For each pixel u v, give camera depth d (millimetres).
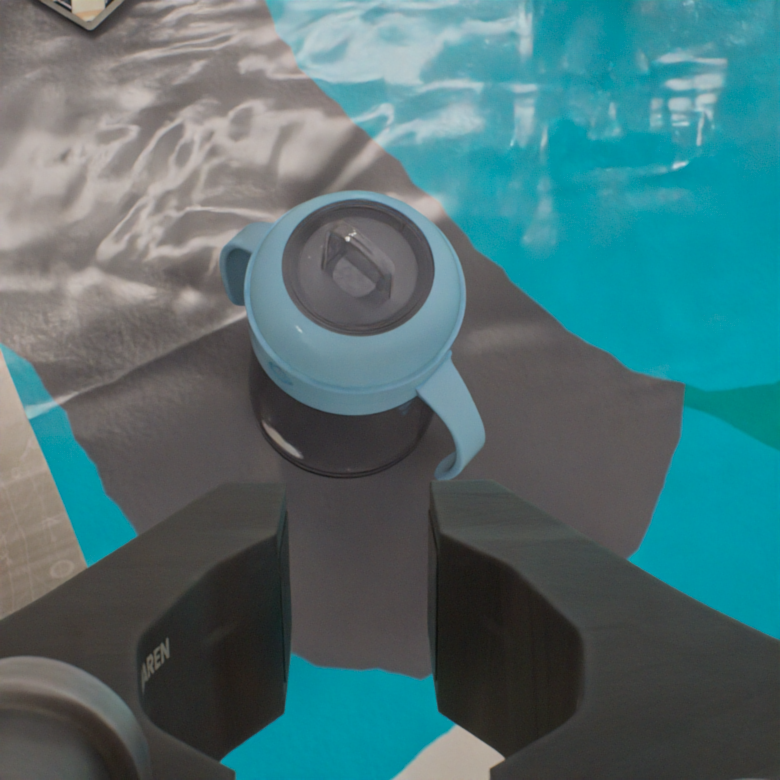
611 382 421
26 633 105
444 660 139
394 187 440
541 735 119
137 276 417
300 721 368
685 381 424
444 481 155
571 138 456
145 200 429
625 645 105
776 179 460
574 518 402
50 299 411
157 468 393
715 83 475
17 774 64
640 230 444
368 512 395
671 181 454
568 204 445
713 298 437
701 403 422
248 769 361
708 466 413
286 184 436
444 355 325
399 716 372
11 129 434
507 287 430
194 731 121
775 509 410
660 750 86
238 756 362
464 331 422
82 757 70
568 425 413
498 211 441
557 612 113
